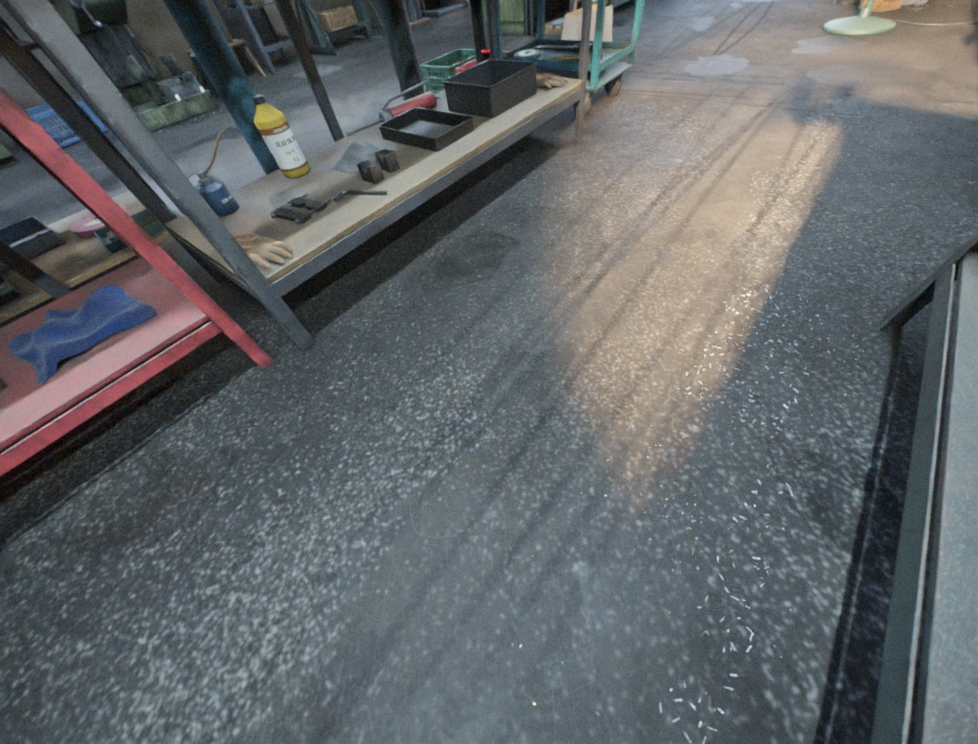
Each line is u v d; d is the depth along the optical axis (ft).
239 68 4.293
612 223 4.125
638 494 2.267
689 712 1.653
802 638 1.769
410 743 1.686
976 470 1.521
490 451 2.551
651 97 6.401
